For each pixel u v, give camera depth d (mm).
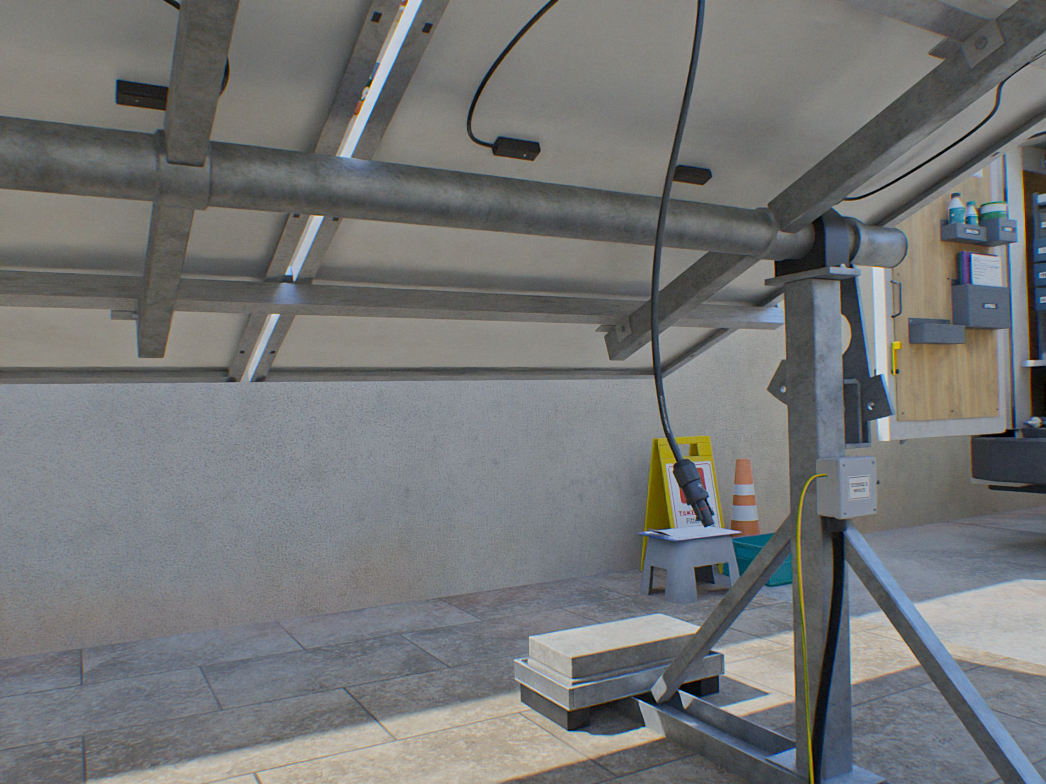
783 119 1271
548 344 1976
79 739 1799
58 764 1668
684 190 1418
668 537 2992
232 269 1374
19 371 1568
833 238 1401
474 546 3186
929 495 4556
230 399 2756
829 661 1358
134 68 924
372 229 1343
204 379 1720
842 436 1437
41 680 2213
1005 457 3538
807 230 1402
